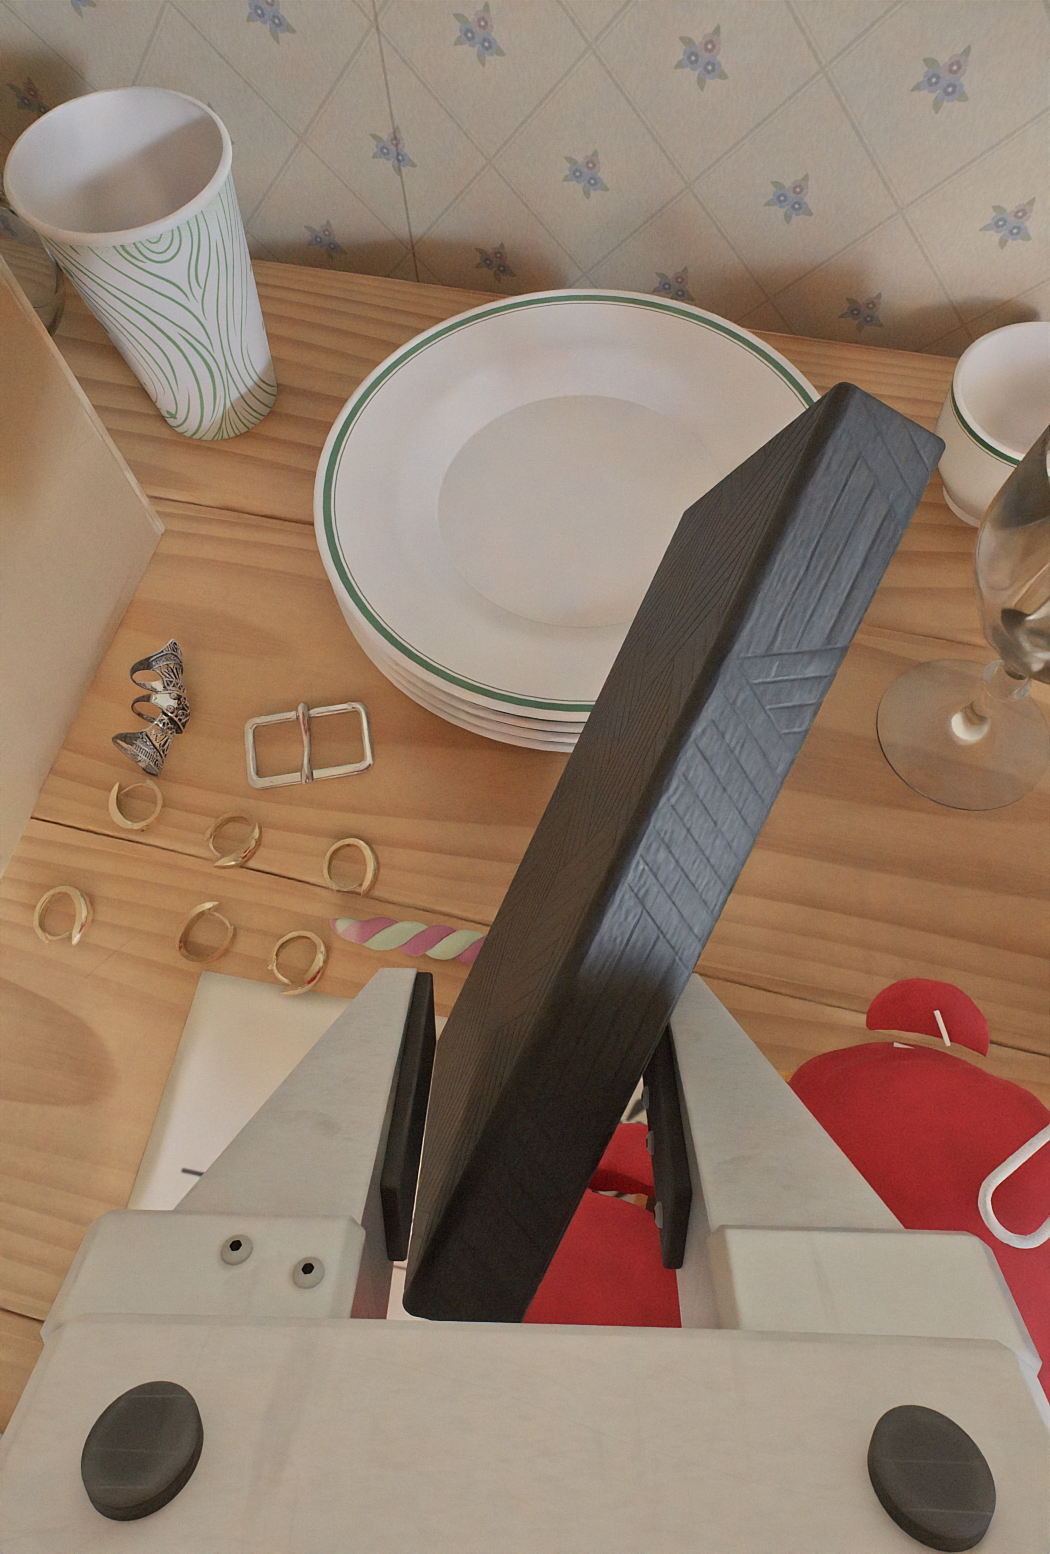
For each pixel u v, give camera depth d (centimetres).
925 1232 8.0
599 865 10.3
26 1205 30.6
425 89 40.4
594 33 36.9
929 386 42.5
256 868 34.9
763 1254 7.8
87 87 44.2
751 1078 10.2
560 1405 5.5
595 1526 5.0
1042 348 37.1
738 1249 7.8
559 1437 5.4
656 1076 10.7
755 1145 9.3
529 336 39.1
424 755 36.4
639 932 9.9
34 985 33.5
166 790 36.3
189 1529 5.0
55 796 36.4
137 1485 5.0
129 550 38.8
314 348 45.1
